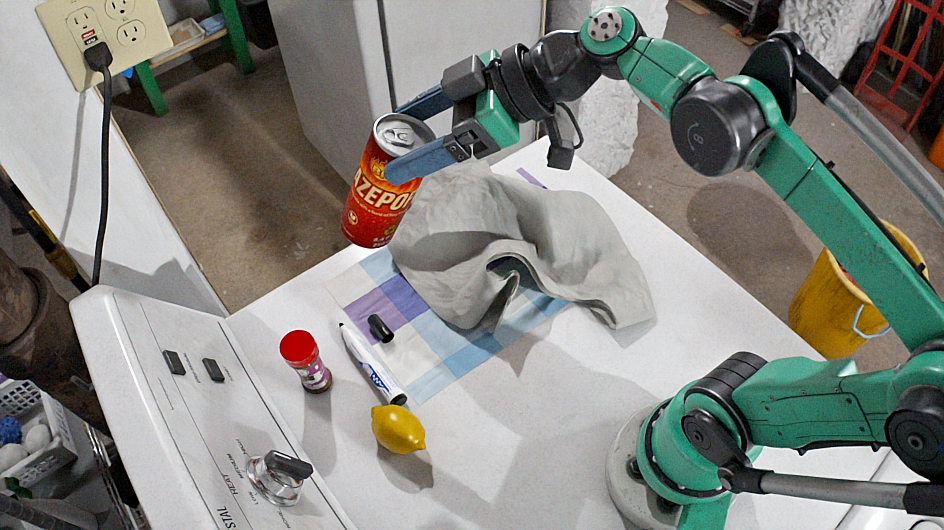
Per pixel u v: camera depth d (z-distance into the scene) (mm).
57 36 519
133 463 425
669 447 467
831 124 2369
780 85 309
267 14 2590
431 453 612
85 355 490
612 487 563
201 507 411
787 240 1948
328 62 1508
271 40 2711
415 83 1455
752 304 725
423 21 1335
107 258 757
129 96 2550
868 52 2385
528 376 670
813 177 289
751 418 383
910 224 1993
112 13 547
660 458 489
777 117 303
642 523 538
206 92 2532
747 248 1927
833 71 2442
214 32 2424
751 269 1871
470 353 688
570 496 579
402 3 1260
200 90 2544
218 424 518
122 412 454
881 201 2071
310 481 557
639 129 2317
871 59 2316
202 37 2385
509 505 574
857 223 274
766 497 565
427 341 699
